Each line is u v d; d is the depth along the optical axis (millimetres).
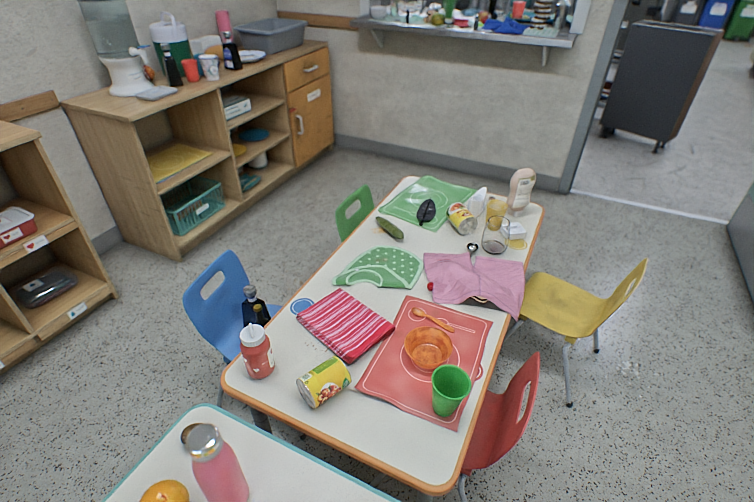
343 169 2990
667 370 1646
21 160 1608
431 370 1044
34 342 1675
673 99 2954
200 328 1289
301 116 2730
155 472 851
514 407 1067
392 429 924
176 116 2313
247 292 1321
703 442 1418
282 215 2519
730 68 5074
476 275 1254
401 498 1280
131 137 1767
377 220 1544
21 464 1360
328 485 832
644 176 2908
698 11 6262
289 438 1429
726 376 1624
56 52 1794
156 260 2183
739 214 2280
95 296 1858
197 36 2392
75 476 1330
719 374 1631
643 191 2745
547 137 2581
